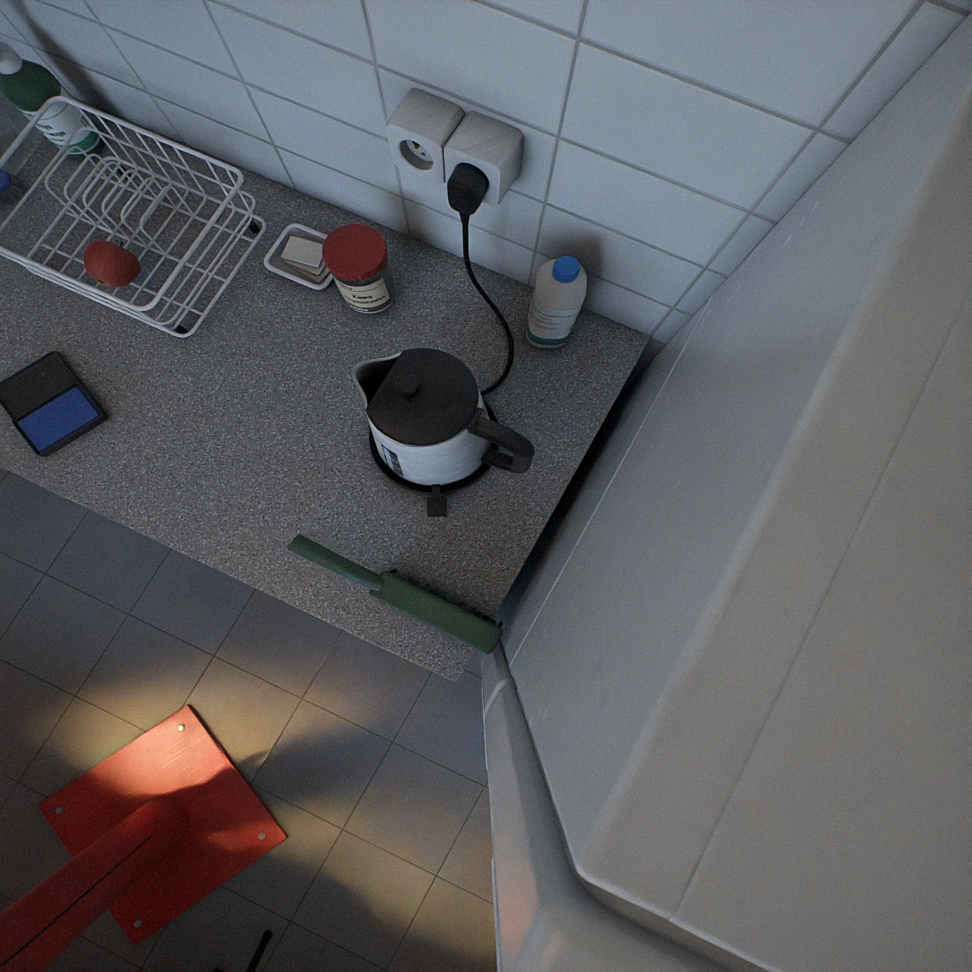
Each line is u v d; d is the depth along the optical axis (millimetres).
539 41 434
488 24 439
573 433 772
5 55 686
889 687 204
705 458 316
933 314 226
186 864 1509
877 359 223
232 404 778
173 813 1485
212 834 1520
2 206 825
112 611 1624
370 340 793
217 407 778
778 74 382
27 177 832
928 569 210
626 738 215
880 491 215
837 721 202
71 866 1194
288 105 645
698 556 247
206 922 1499
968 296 228
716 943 192
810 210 400
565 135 512
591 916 201
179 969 1481
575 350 790
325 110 625
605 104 463
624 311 762
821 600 209
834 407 220
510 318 798
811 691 204
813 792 198
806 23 346
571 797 234
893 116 332
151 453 768
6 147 838
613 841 196
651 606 269
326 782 1552
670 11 373
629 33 399
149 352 790
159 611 1624
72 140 798
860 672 205
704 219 537
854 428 219
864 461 217
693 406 415
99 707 1583
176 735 1559
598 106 467
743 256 562
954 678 204
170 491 760
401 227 804
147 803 1504
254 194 828
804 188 457
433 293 804
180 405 778
